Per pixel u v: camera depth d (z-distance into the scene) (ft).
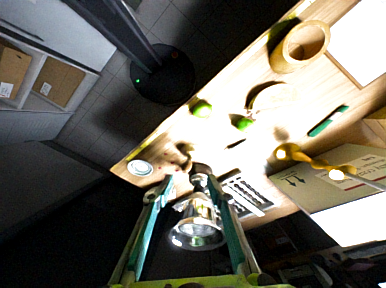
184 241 0.652
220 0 2.708
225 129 1.144
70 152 4.551
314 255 3.032
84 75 3.204
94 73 3.230
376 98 0.983
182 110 1.077
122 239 3.810
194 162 1.323
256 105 0.952
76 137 4.364
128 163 1.274
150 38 3.047
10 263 2.365
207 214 0.646
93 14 1.202
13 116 2.810
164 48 2.482
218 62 3.219
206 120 1.113
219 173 1.378
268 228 4.246
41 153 3.879
